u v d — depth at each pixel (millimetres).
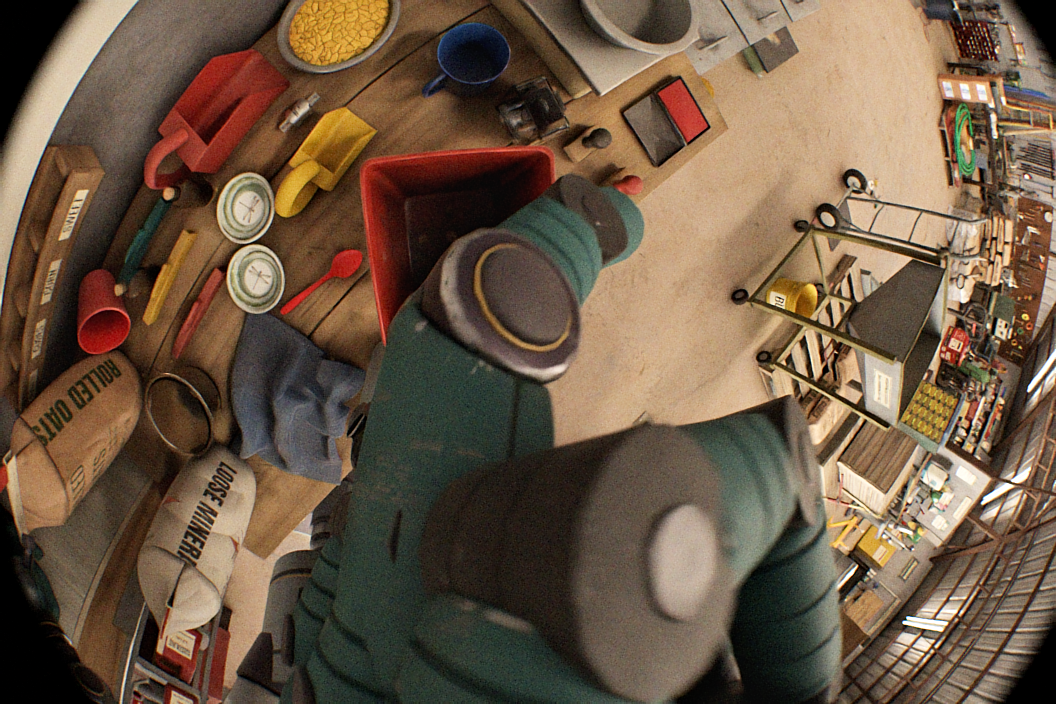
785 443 56
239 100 319
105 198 228
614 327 1708
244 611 1567
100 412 242
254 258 404
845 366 2280
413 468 51
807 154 1765
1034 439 2646
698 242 1704
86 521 231
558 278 79
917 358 1302
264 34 305
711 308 1869
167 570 216
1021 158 2368
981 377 3696
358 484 54
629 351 1782
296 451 511
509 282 68
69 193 121
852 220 2112
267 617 572
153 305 341
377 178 345
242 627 1604
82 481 185
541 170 373
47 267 128
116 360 308
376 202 351
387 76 390
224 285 404
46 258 120
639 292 1688
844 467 2301
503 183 461
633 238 135
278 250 422
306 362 485
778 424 59
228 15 208
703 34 743
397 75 394
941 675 1404
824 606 52
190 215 348
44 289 133
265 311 421
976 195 3896
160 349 387
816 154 1790
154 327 367
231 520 363
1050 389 2511
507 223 88
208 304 394
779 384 2135
